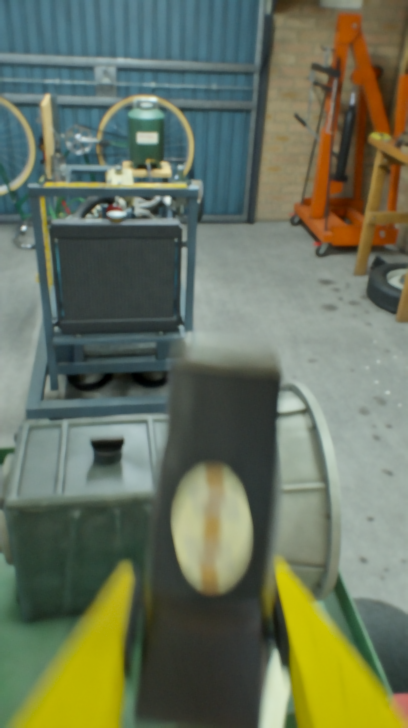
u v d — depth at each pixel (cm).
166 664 14.7
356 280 383.5
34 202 189.0
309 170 439.6
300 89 431.4
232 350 13.7
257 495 13.4
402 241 434.2
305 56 420.5
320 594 74.9
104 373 269.0
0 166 402.1
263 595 13.5
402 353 304.4
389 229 409.9
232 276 380.1
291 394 81.9
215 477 13.4
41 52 393.9
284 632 14.8
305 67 424.3
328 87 377.1
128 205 219.1
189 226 200.4
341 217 487.0
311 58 421.7
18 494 69.9
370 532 199.4
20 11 381.7
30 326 311.1
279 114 438.0
